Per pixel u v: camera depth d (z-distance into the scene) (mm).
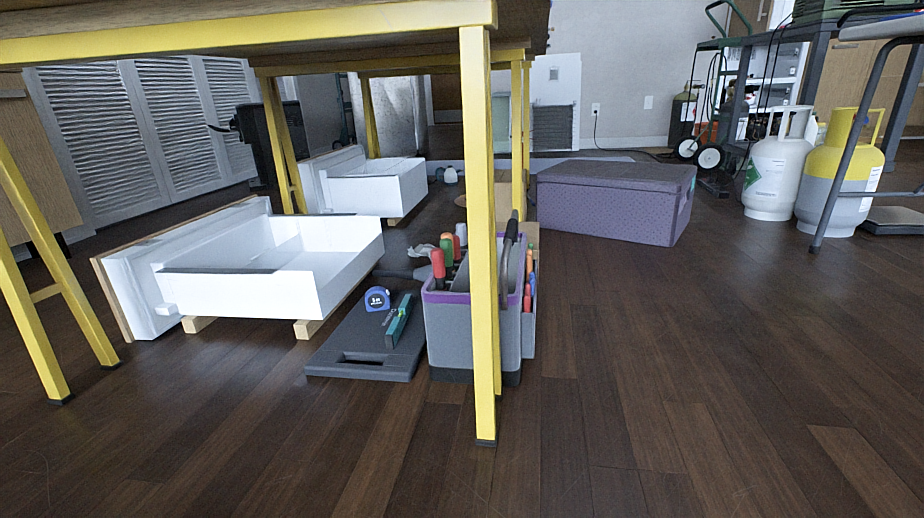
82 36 653
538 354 1039
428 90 7254
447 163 3681
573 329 1135
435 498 690
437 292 877
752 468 711
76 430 878
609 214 1723
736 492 672
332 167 2121
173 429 866
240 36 612
